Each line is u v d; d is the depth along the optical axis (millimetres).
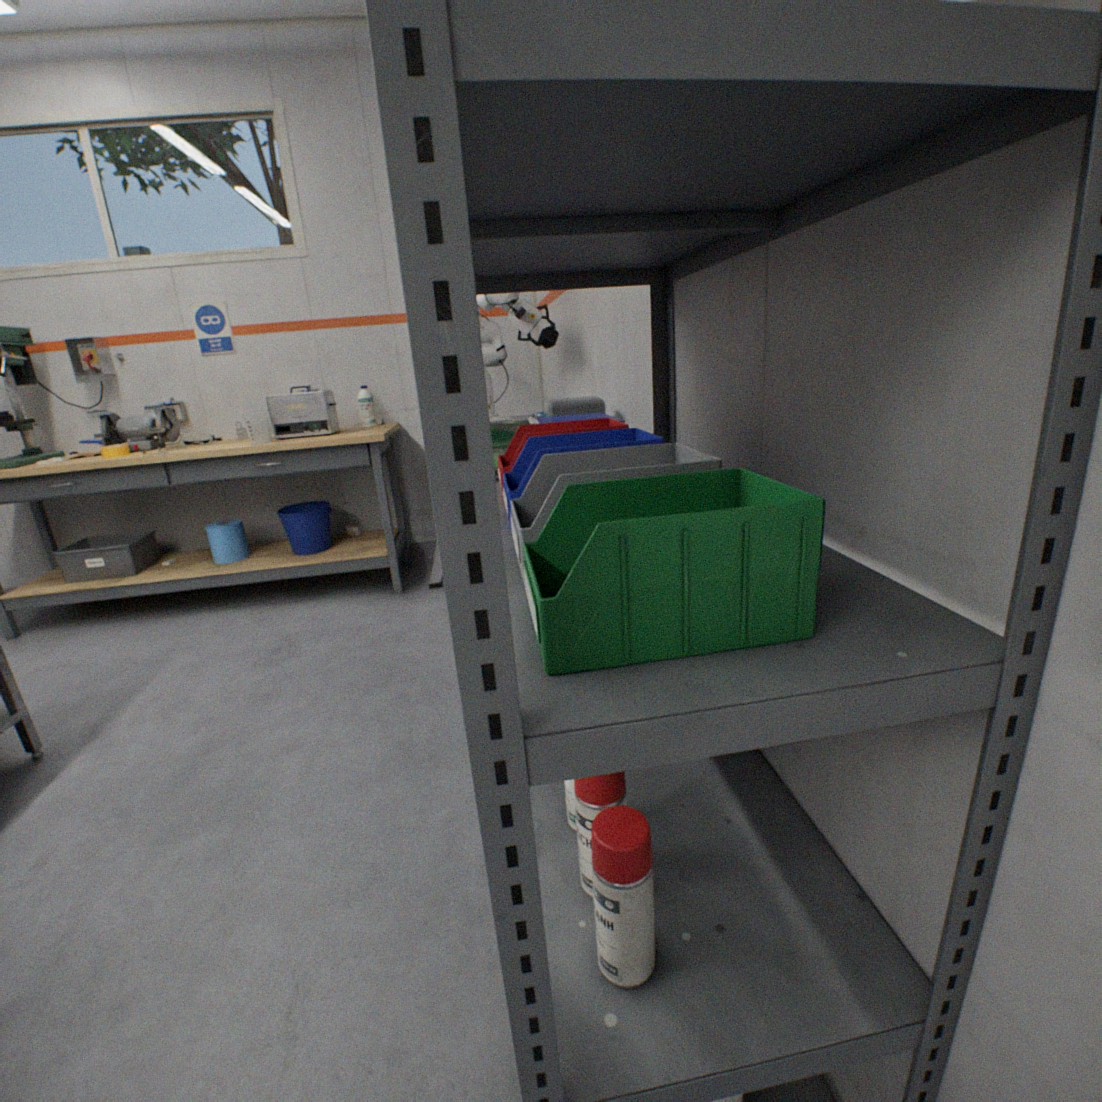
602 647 457
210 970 1180
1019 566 446
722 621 466
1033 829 460
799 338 723
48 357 3061
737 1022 574
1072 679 415
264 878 1402
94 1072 998
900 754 619
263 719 2076
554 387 3013
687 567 445
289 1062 1006
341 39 2839
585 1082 534
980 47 299
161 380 3182
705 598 457
